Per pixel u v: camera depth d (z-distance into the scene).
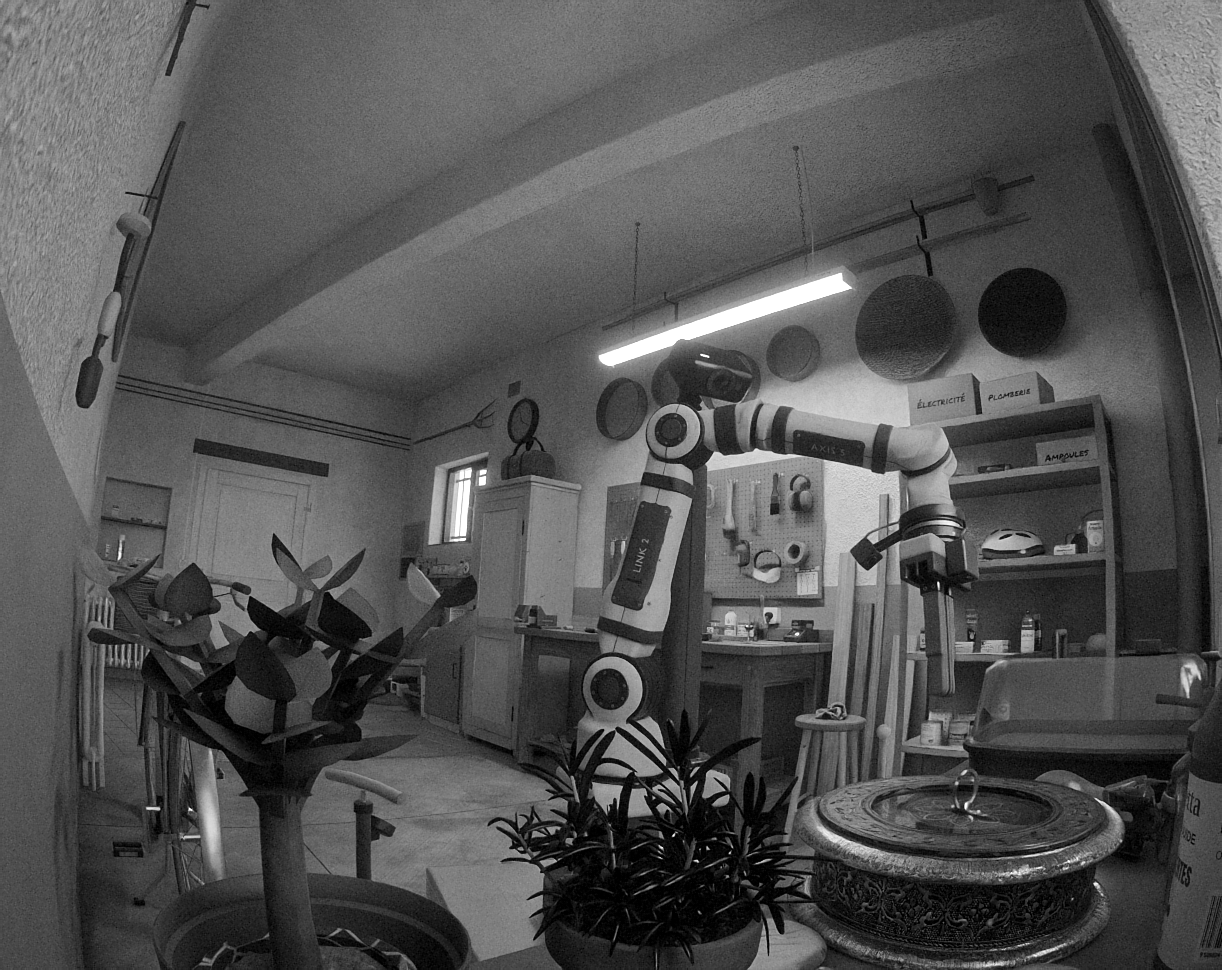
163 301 4.599
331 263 3.813
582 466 4.833
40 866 0.637
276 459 6.126
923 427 0.679
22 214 0.295
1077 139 2.403
